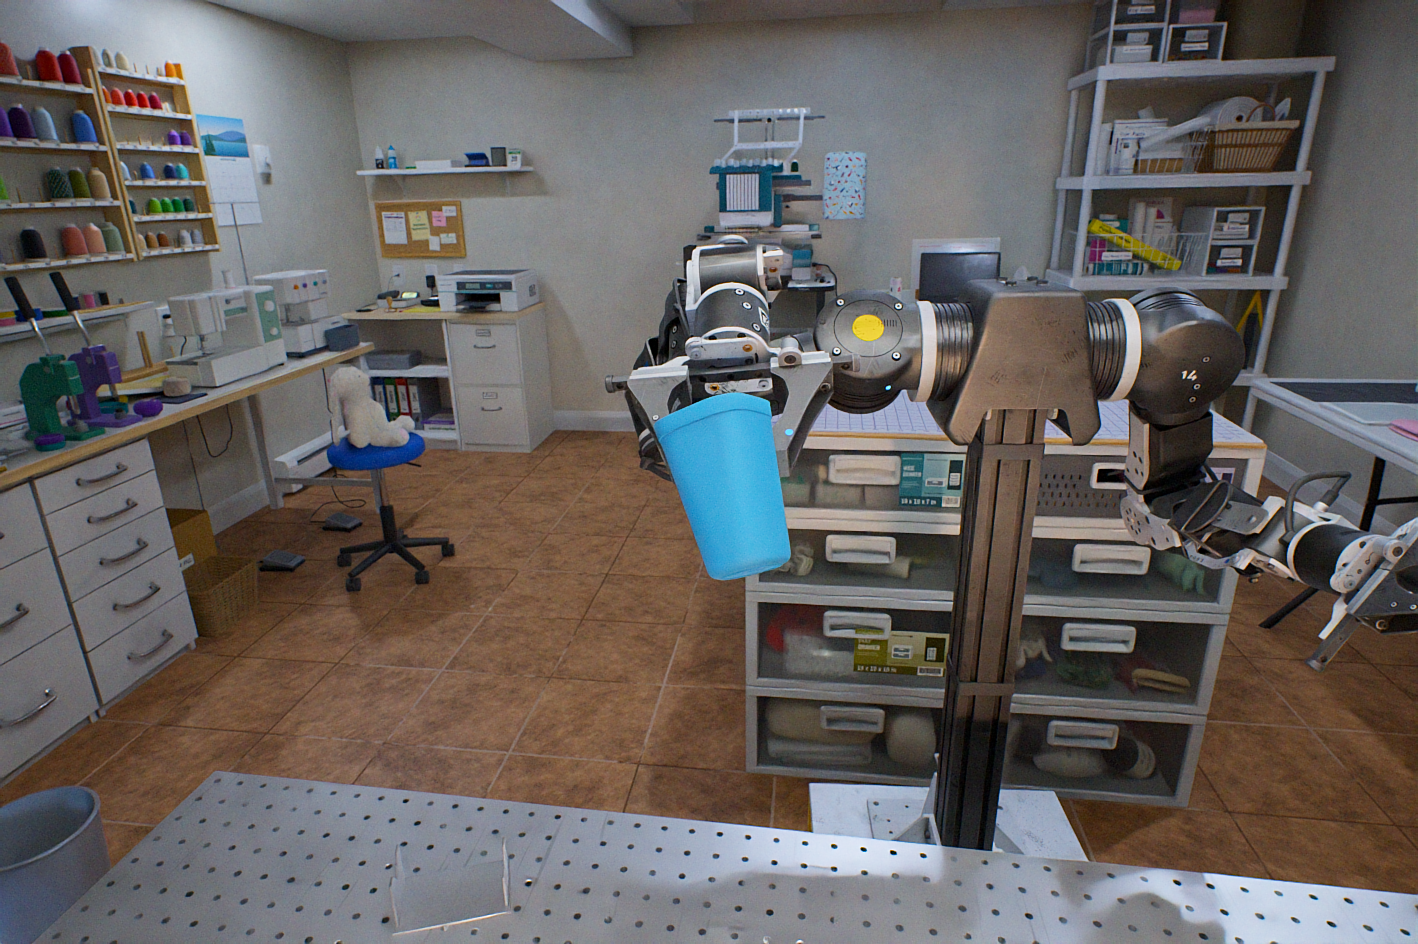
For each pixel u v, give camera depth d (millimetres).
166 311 3119
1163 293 812
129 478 2257
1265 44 3311
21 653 1964
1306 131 3358
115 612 2224
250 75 3549
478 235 4475
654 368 572
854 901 652
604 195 4305
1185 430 833
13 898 1369
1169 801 1808
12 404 2264
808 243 4235
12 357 2533
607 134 4202
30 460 1945
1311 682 2241
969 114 3929
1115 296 4104
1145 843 1712
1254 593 2725
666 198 4264
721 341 558
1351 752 1967
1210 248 3847
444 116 4291
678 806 1845
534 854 705
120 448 2225
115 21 2867
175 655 2480
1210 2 3642
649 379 561
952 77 3887
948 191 4056
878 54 3901
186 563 2758
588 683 2313
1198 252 3672
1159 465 857
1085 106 3847
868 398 828
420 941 626
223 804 772
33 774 1996
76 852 1421
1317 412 2150
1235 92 3741
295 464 3800
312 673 2392
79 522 2107
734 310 573
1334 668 2302
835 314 806
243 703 2258
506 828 735
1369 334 3108
